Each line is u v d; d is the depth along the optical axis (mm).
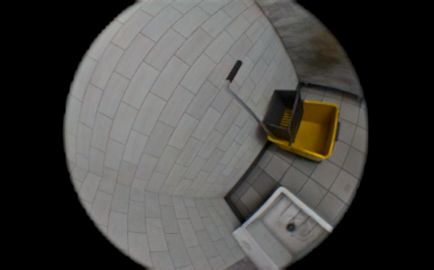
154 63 361
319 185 531
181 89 464
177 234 417
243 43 493
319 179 551
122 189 445
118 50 256
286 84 805
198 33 379
